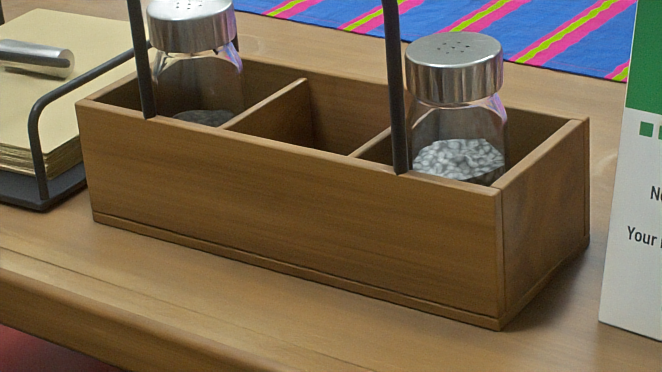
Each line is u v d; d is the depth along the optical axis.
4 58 0.767
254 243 0.656
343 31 0.918
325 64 0.871
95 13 0.981
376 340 0.600
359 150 0.626
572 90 0.811
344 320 0.615
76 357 1.146
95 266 0.672
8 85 0.820
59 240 0.697
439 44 0.610
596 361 0.575
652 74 0.566
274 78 0.714
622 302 0.591
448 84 0.592
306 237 0.636
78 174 0.746
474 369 0.576
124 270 0.667
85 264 0.674
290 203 0.634
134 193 0.687
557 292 0.623
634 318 0.589
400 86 0.578
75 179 0.741
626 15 0.902
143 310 0.636
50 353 1.151
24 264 0.680
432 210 0.592
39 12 0.927
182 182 0.666
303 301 0.631
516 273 0.601
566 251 0.637
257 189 0.641
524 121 0.644
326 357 0.593
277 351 0.599
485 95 0.598
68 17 0.915
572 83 0.819
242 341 0.608
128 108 0.708
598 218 0.678
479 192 0.575
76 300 0.651
